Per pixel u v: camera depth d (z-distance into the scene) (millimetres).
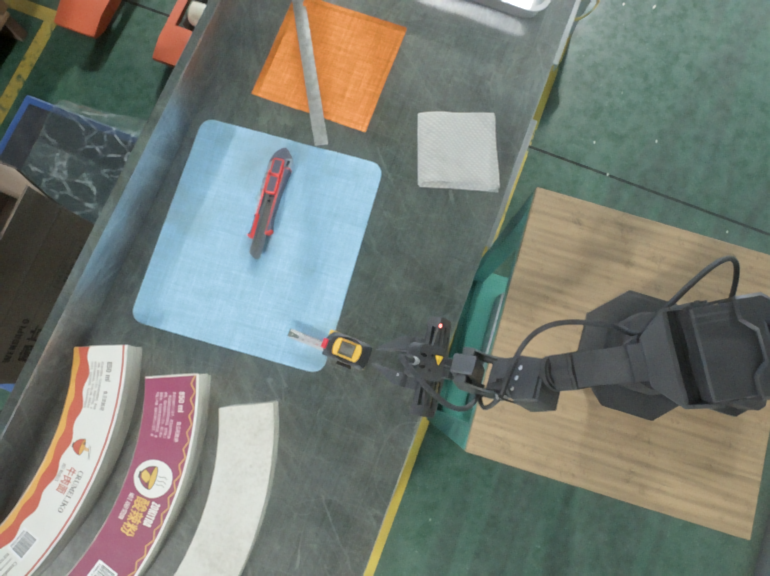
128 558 845
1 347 1305
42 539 849
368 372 956
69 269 1446
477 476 1691
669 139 1894
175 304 973
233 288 978
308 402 947
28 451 920
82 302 912
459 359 784
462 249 997
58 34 1953
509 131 1038
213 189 1011
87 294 917
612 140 1892
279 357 957
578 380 652
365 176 1017
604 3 1987
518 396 700
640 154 1883
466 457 1701
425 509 1673
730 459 901
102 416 882
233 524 866
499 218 1053
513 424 909
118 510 857
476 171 1017
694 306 525
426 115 1030
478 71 1060
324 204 1007
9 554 844
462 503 1677
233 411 895
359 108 1044
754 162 1880
